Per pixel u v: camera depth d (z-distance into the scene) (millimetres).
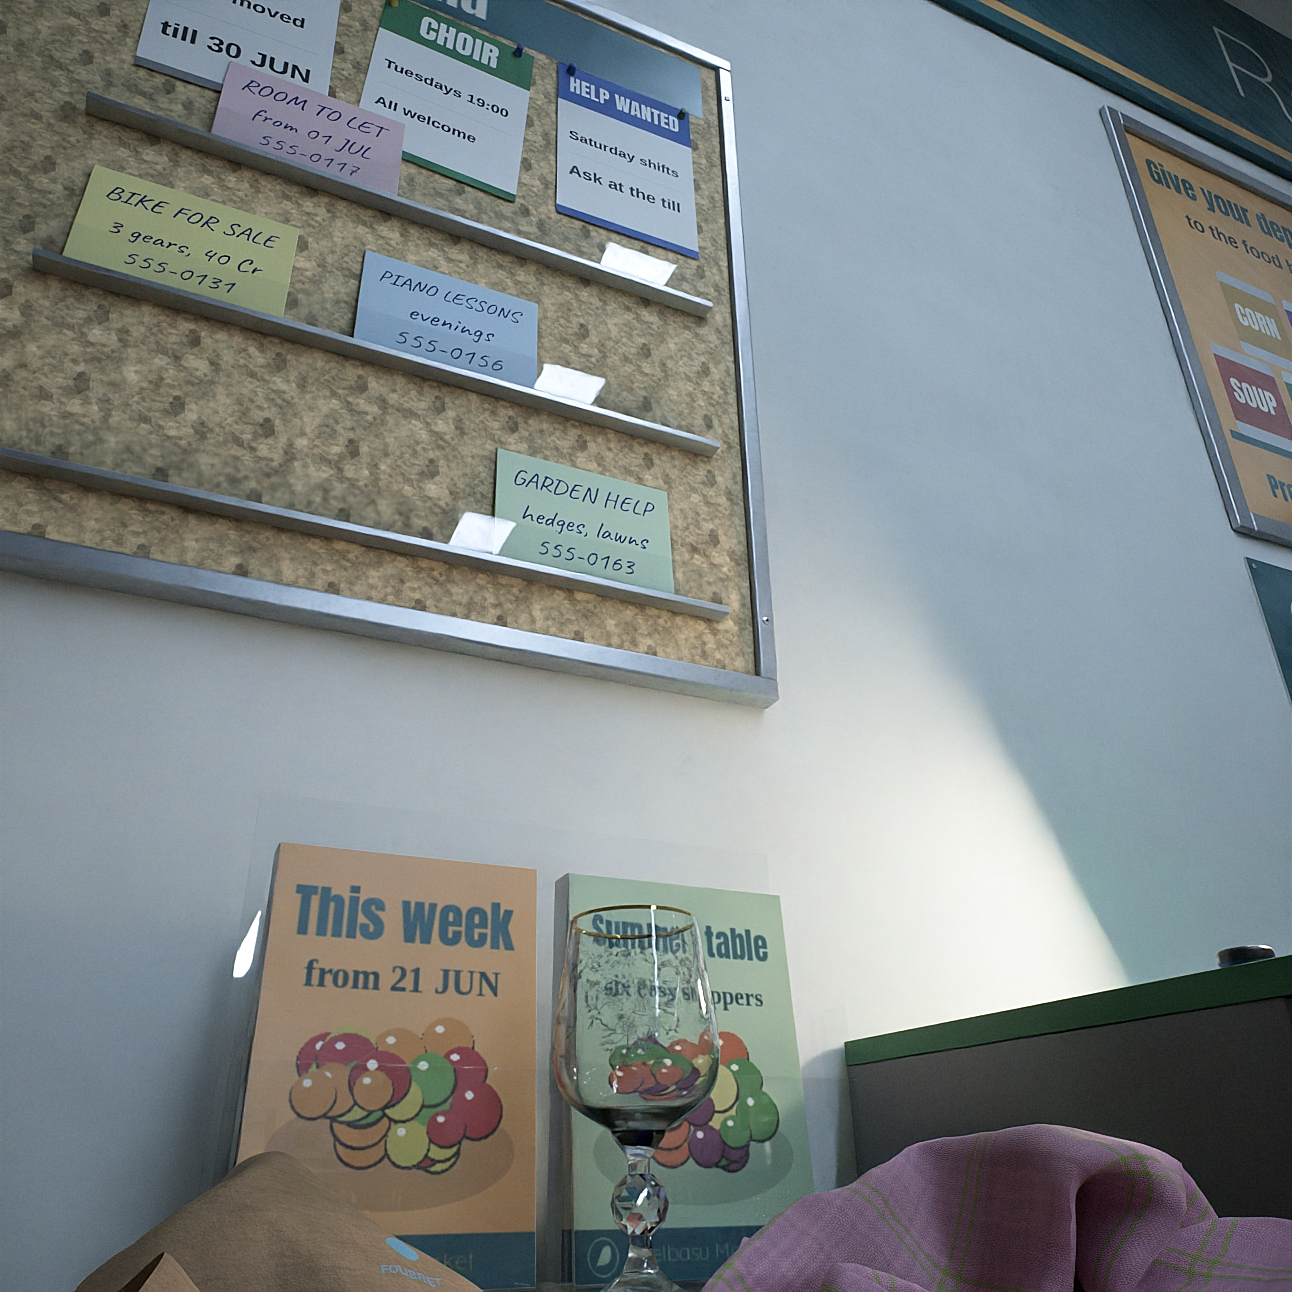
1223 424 1332
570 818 730
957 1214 333
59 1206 525
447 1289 374
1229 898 975
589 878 630
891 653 925
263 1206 365
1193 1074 493
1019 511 1087
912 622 953
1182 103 1686
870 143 1267
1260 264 1580
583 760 753
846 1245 318
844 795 838
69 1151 536
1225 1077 479
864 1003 766
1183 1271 299
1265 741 1098
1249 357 1438
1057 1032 573
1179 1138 494
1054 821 923
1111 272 1383
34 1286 508
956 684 943
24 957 562
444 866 596
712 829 774
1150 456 1235
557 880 642
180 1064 572
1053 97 1532
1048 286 1301
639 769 769
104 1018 566
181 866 613
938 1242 332
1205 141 1698
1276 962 466
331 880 565
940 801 877
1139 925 913
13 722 608
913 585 973
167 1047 573
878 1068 702
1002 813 901
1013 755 935
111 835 605
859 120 1279
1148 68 1689
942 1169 347
